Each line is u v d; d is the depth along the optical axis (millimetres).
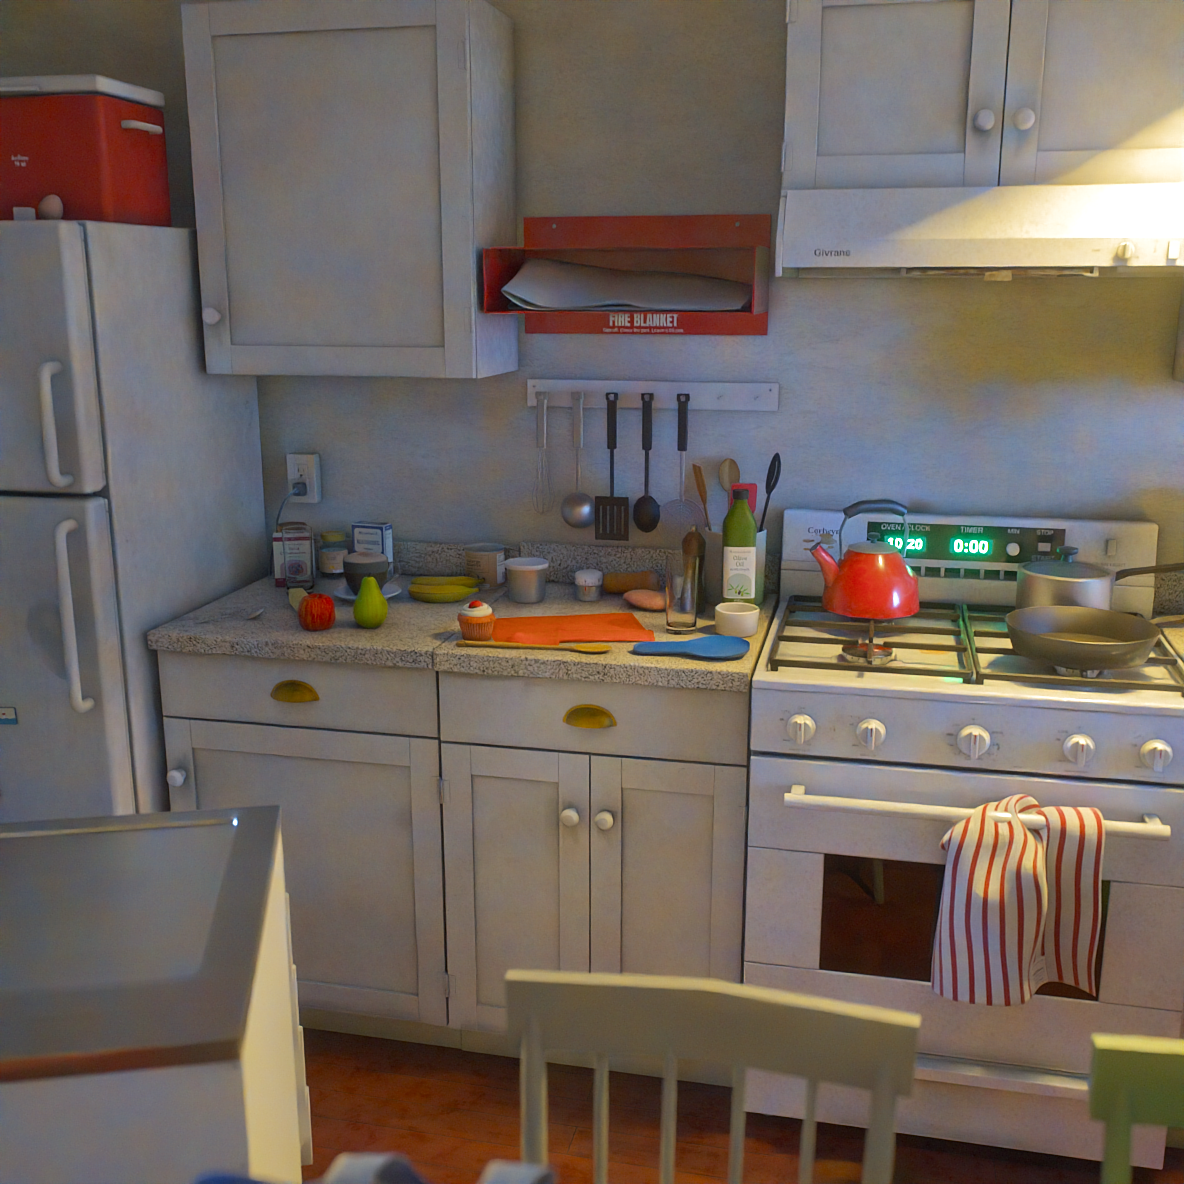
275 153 2566
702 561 2652
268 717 2549
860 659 2334
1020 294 2605
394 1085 2598
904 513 2549
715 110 2656
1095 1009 2224
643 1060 2623
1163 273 2526
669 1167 1307
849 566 2531
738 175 2675
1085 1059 2249
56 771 2519
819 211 2252
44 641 2456
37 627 2451
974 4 2217
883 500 2541
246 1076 1313
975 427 2685
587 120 2718
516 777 2451
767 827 2283
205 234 2631
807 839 2271
